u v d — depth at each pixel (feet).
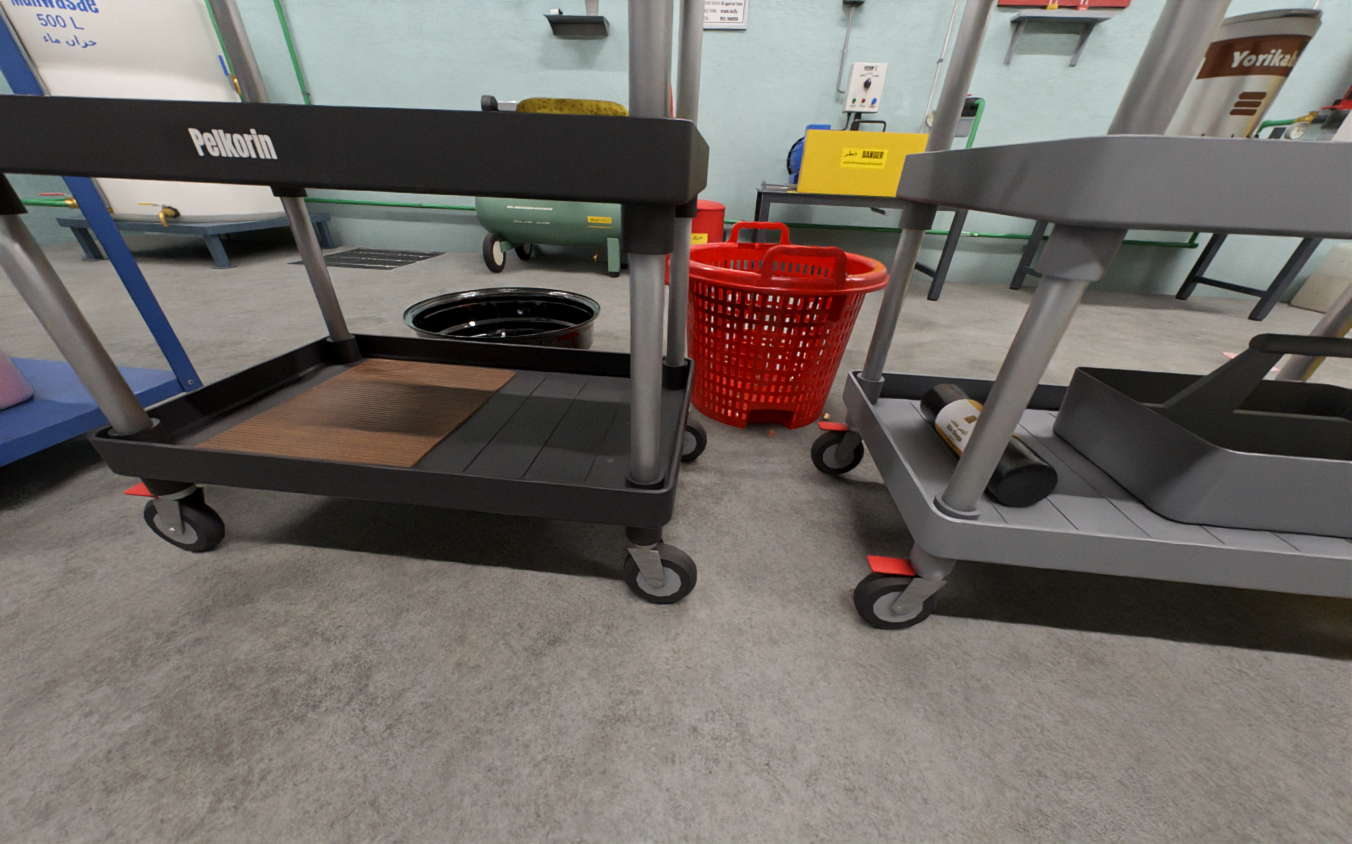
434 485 1.723
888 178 6.762
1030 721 1.673
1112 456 2.076
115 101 1.155
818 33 7.287
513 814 1.376
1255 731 1.673
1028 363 1.322
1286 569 1.516
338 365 2.875
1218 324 6.847
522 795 1.418
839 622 2.013
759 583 2.187
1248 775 1.545
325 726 1.568
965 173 1.586
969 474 1.542
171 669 1.719
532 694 1.689
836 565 2.308
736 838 1.347
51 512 2.423
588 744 1.550
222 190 7.500
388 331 5.143
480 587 2.104
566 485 1.655
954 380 2.711
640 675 1.768
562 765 1.493
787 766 1.516
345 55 8.096
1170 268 8.460
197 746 1.501
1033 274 8.000
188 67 6.811
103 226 2.572
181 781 1.416
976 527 1.560
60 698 1.614
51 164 1.254
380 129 1.125
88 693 1.632
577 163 1.119
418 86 8.221
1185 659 1.919
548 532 2.435
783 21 7.257
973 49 1.845
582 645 1.869
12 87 2.203
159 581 2.065
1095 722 1.679
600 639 1.896
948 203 1.695
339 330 2.826
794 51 7.431
